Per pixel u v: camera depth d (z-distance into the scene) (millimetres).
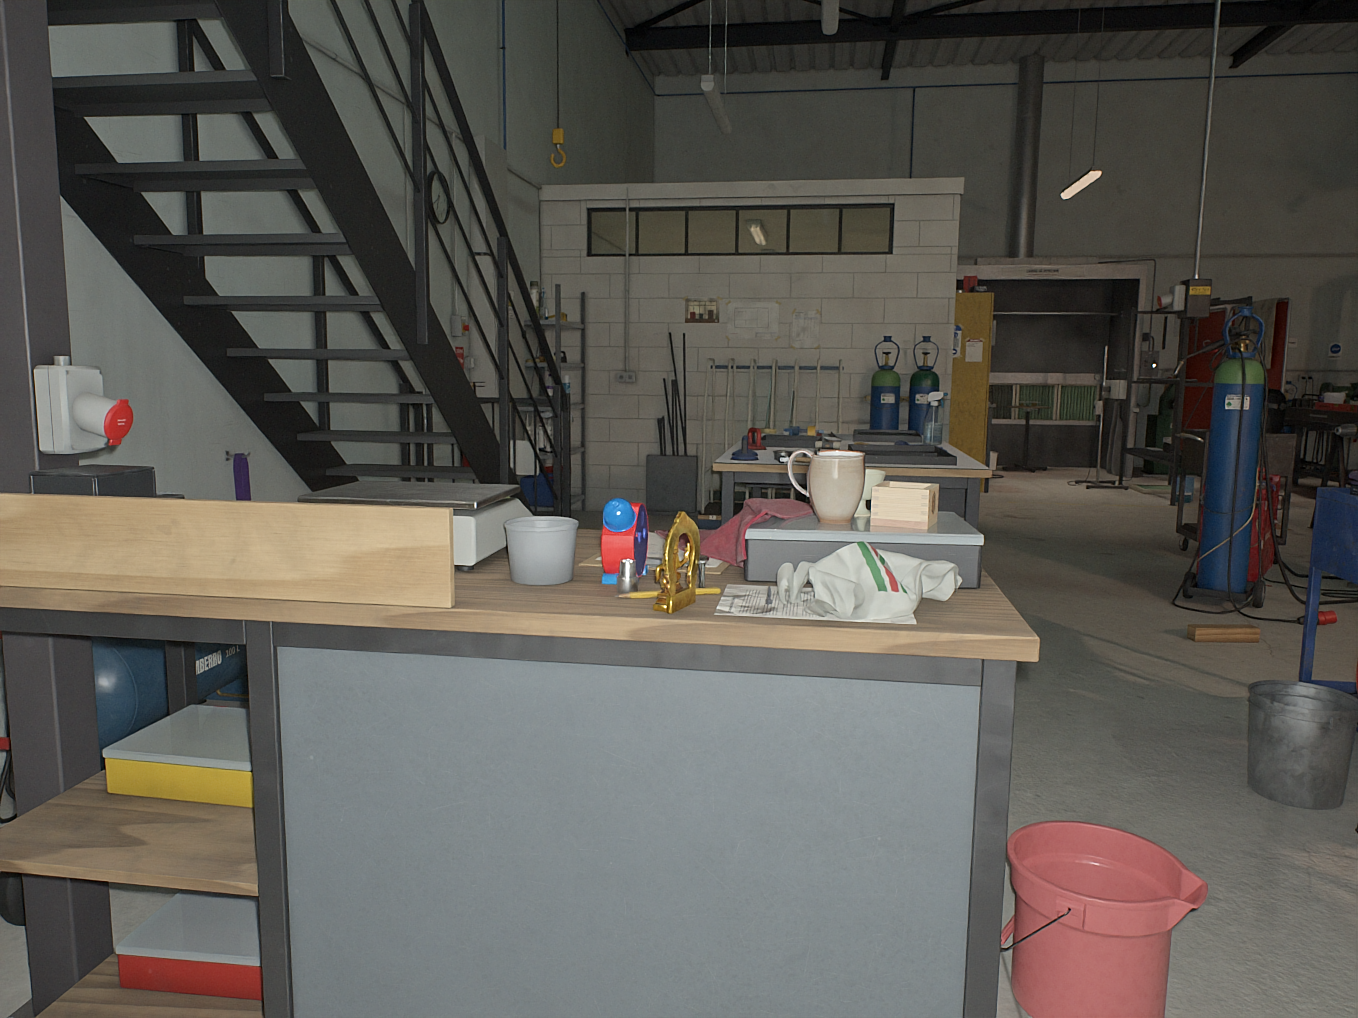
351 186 3081
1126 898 1993
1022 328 12579
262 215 4192
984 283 12578
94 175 3110
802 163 13089
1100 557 6576
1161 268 12577
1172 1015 1899
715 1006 1316
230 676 3257
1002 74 12568
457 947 1365
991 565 6269
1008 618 1249
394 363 5439
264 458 4263
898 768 1235
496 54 7039
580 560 1595
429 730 1328
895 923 1262
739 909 1293
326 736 1353
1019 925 1911
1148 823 2706
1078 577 5930
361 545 1280
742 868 1284
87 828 1554
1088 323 12448
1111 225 12602
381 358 4058
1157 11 10547
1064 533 7535
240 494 3982
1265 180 12260
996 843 1218
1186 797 2874
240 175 3202
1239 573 5111
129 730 2791
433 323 3759
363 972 1393
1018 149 12414
